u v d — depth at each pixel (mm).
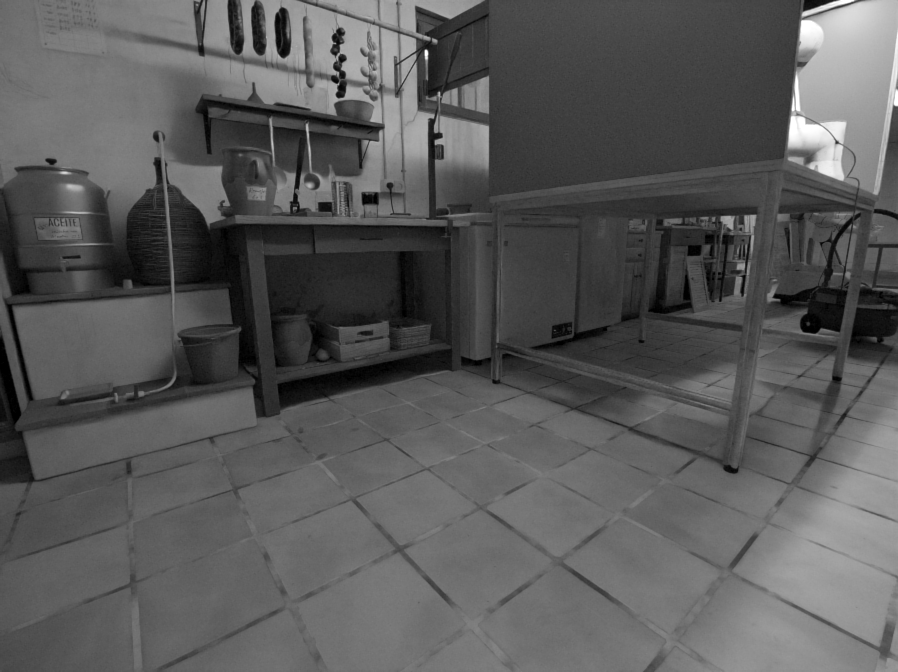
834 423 1598
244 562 938
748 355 1192
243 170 1536
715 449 1423
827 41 1959
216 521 1081
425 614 802
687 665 688
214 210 1996
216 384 1554
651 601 820
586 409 1789
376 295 2614
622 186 1423
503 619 789
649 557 938
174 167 1867
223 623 781
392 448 1471
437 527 1058
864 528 1003
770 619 768
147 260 1610
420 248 2087
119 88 1700
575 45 1479
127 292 1513
